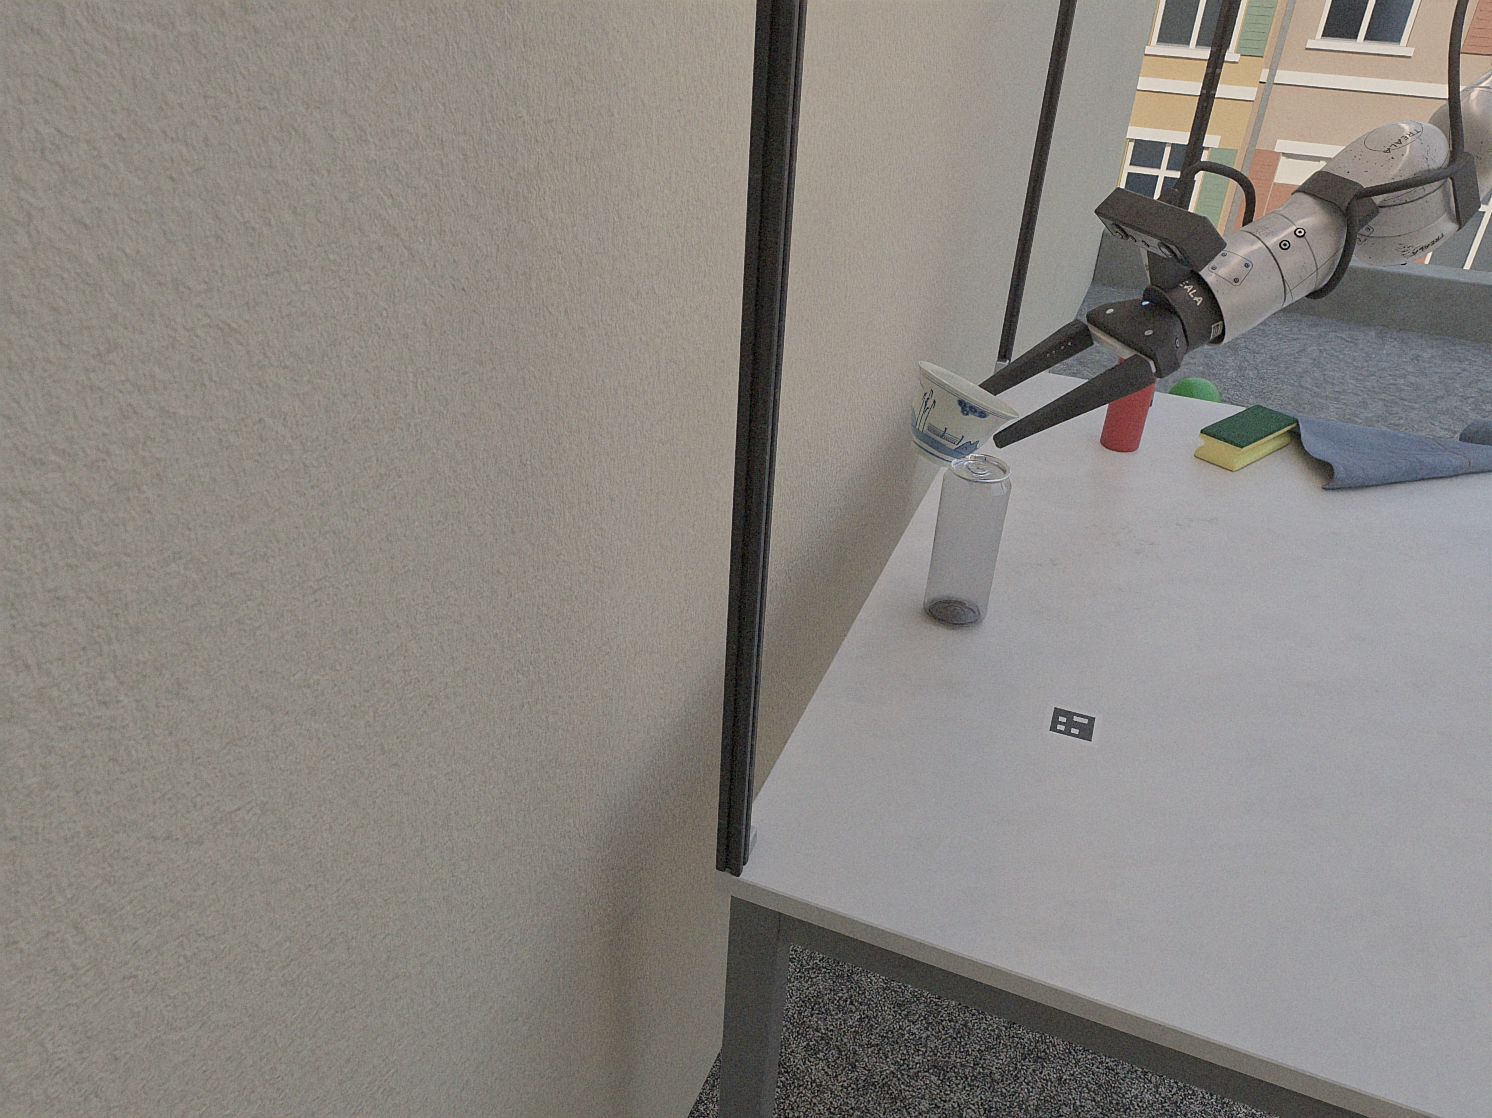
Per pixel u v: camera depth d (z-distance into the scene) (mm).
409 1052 703
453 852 694
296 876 550
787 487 1191
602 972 1009
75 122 350
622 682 887
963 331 2002
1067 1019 784
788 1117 1464
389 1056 680
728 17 776
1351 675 1085
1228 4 1394
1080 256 3926
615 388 750
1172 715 1020
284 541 485
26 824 396
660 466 854
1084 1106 1494
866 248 1257
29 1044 420
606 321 715
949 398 818
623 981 1072
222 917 506
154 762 445
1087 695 1040
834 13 974
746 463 654
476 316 579
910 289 1518
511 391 628
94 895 433
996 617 1147
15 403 354
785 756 950
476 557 636
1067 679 1060
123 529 404
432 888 680
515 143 574
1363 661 1106
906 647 1095
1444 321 4308
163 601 430
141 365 395
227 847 498
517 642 706
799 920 842
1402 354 4127
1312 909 827
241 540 460
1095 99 3145
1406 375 3939
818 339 1167
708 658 1078
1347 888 847
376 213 489
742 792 786
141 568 416
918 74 1287
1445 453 1515
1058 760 960
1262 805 922
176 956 484
